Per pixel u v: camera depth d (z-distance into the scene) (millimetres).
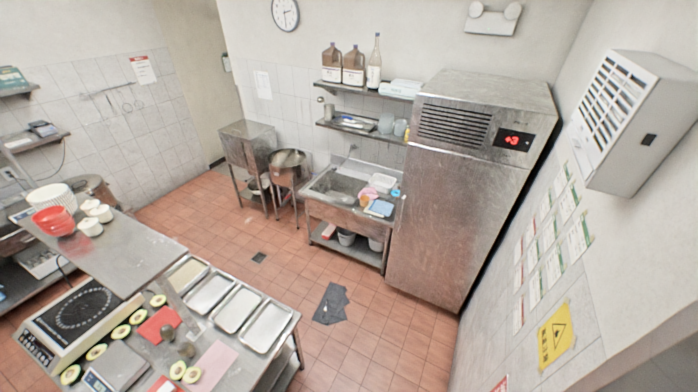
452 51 1978
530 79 1836
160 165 3674
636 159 607
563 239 941
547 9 1637
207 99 4014
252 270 2859
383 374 2110
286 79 2777
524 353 956
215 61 3953
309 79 2653
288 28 2445
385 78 2308
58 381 1355
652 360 461
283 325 1560
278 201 3792
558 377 714
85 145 2893
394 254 2328
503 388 1029
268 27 2553
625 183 641
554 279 907
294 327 1626
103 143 3030
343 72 2233
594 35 1309
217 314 1642
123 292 1102
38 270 2457
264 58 2762
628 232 627
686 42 639
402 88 2022
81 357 1444
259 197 3472
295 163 3295
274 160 3155
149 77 3247
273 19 2447
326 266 2920
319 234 3108
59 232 1292
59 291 2617
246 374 1397
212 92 4054
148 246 1298
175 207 3642
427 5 1898
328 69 2262
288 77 2753
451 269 2117
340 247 2958
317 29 2349
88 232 1311
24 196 2467
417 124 1614
